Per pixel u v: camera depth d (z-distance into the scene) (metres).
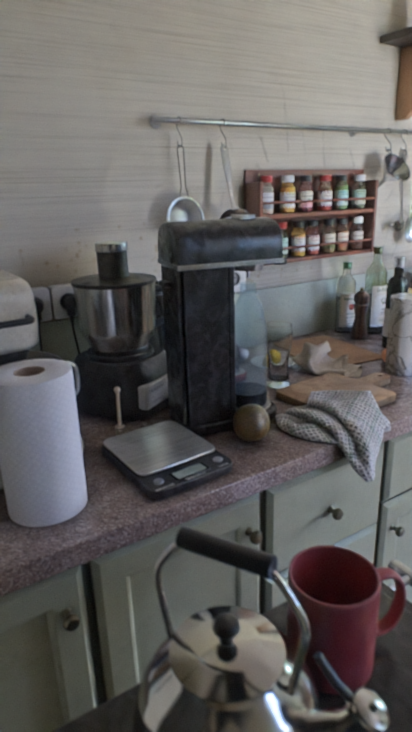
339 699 0.456
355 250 1.742
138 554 0.844
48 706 0.833
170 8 1.269
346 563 0.501
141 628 0.899
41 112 1.172
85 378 1.159
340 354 1.554
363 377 1.315
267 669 0.369
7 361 0.884
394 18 1.661
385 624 0.509
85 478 0.923
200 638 0.391
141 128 1.306
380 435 1.049
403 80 1.719
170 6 1.268
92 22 1.182
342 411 1.060
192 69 1.339
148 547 0.852
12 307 0.842
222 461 0.922
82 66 1.194
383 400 1.183
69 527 0.788
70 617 0.773
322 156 1.645
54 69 1.164
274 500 0.991
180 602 0.934
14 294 0.843
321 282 1.777
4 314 0.837
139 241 1.381
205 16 1.322
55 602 0.781
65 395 0.762
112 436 1.081
